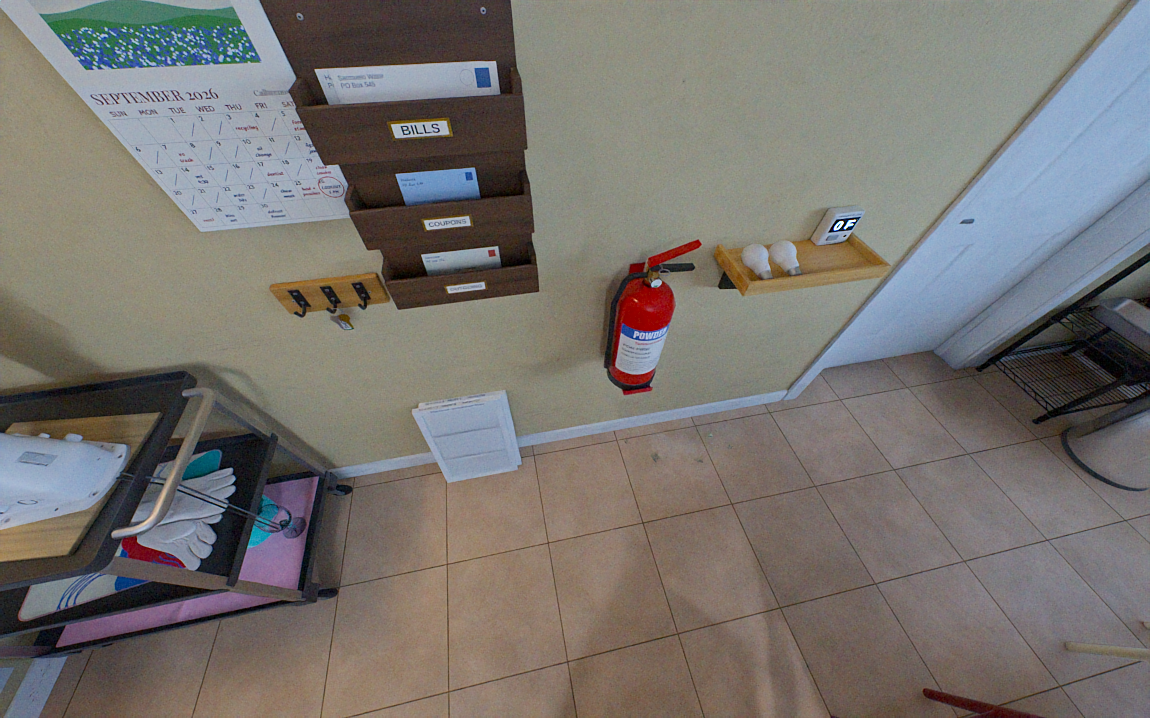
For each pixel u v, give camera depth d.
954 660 1.277
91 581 0.971
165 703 1.198
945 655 1.285
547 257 0.940
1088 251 1.503
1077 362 1.927
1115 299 1.653
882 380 1.993
